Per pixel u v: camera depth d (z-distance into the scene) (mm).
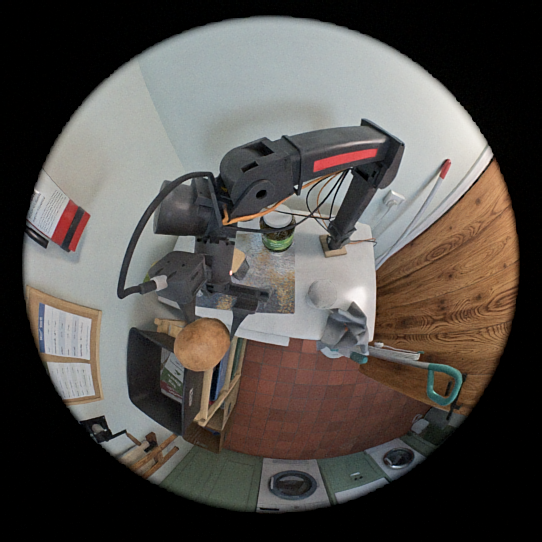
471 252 234
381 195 527
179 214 127
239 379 1080
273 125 369
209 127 379
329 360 1120
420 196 419
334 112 275
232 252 200
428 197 354
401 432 530
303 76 179
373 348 609
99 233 249
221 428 579
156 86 142
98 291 260
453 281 347
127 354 329
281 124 362
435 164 244
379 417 767
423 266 593
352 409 884
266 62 143
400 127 216
